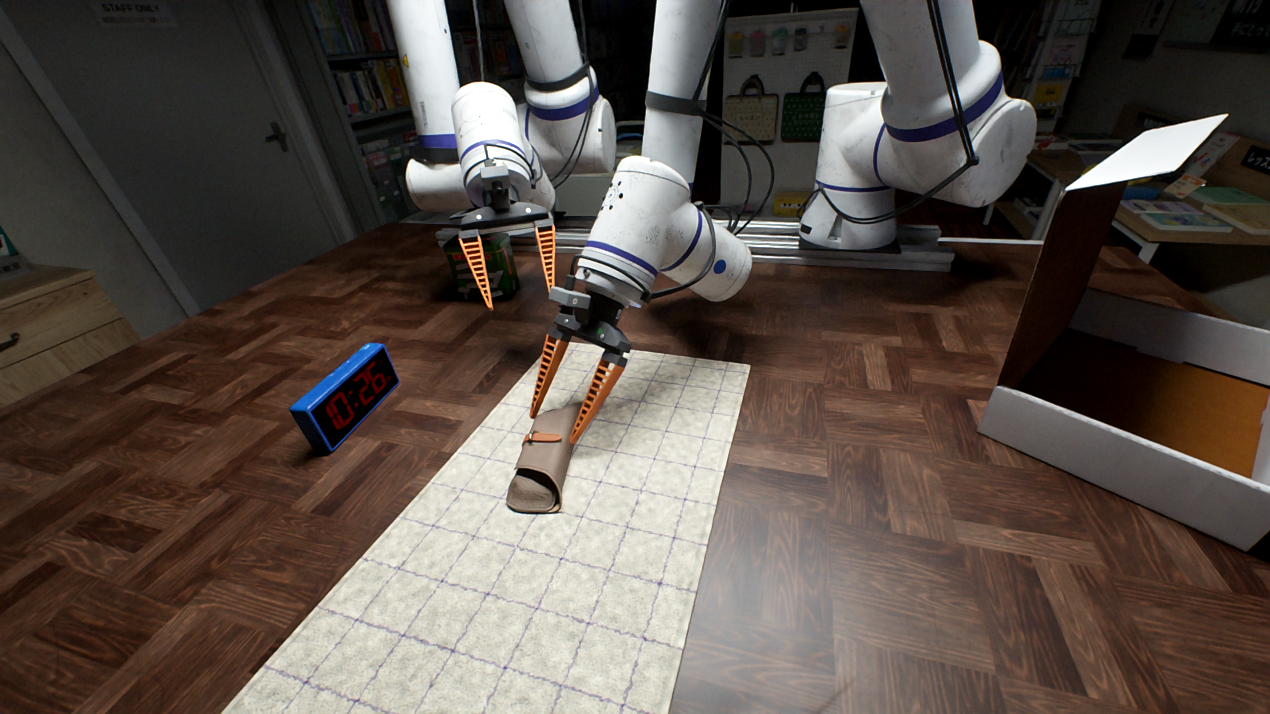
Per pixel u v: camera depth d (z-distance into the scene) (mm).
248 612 468
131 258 2074
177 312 2252
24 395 1554
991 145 722
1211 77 2397
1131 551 462
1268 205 1933
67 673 431
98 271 1981
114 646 449
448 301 1013
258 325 977
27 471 657
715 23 643
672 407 676
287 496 589
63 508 597
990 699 371
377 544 519
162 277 2174
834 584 454
